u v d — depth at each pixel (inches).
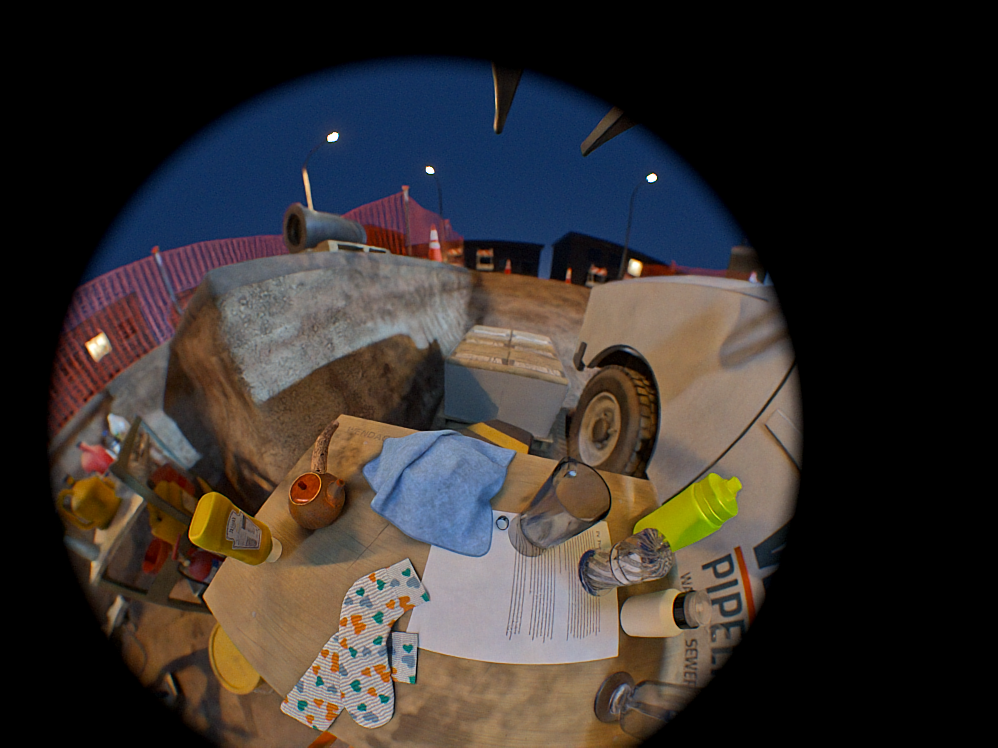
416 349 65.86
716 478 3.26
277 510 11.23
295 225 31.41
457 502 10.29
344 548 9.58
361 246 42.46
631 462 22.75
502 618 6.49
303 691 3.48
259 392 24.51
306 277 26.25
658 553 3.64
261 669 3.82
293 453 29.71
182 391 43.53
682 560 7.82
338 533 10.25
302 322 28.21
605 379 32.61
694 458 9.97
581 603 6.06
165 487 21.46
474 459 11.23
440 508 9.98
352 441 15.93
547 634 5.44
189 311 17.30
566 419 61.39
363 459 14.43
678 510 4.76
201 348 26.06
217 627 11.59
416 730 2.72
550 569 7.79
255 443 30.71
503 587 7.61
